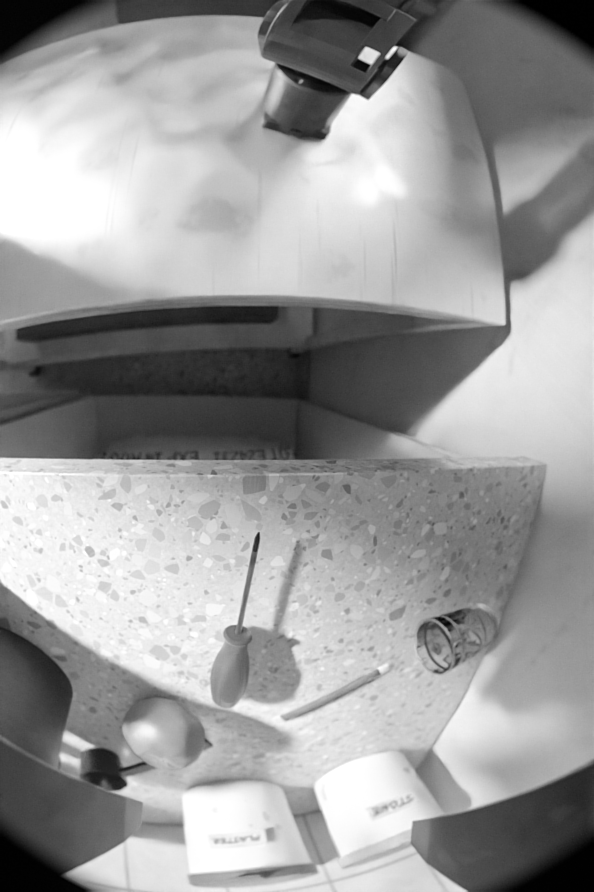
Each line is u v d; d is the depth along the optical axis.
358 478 0.198
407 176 0.223
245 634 0.184
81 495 0.157
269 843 0.167
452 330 0.392
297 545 0.197
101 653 0.178
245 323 0.795
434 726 0.316
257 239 0.209
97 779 0.173
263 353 1.043
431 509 0.219
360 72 0.100
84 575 0.166
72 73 0.114
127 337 0.729
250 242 0.208
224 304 0.245
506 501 0.242
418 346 0.468
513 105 0.195
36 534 0.153
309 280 0.225
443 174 0.230
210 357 1.002
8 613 0.154
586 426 0.218
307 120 0.171
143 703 0.179
